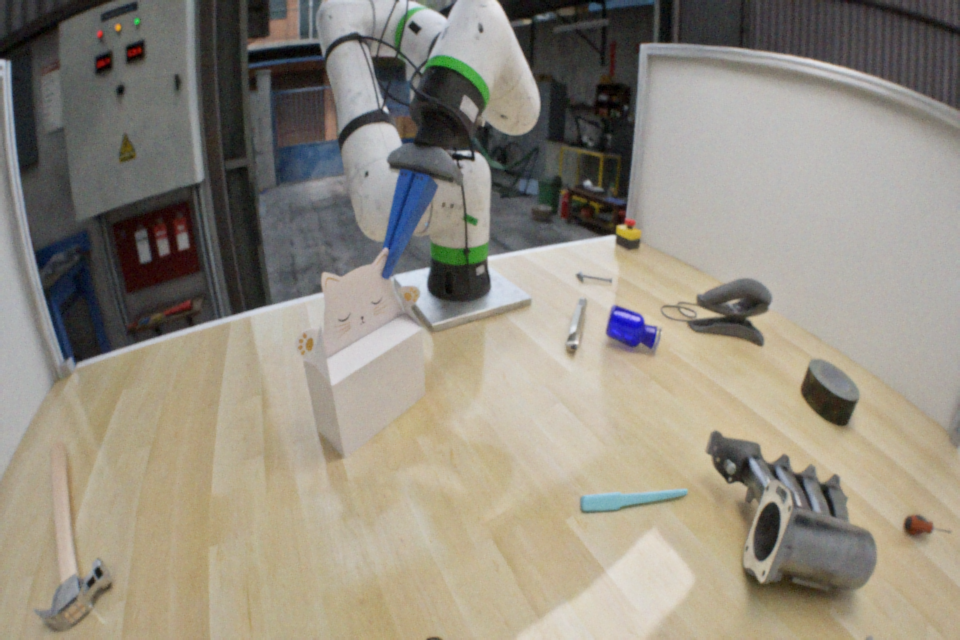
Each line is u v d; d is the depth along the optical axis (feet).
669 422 1.670
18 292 1.207
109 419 1.430
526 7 21.031
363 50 2.097
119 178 3.623
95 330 4.237
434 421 1.691
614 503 1.273
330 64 2.152
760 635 0.780
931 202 1.207
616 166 18.127
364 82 2.122
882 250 1.710
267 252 12.522
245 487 1.285
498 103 1.781
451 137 1.559
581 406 1.788
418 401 1.802
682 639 0.848
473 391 1.878
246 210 6.055
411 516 1.271
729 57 2.589
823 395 1.562
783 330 2.485
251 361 2.005
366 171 2.015
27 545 0.688
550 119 22.566
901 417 1.429
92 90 2.930
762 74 2.401
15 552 0.626
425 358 2.108
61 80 2.534
